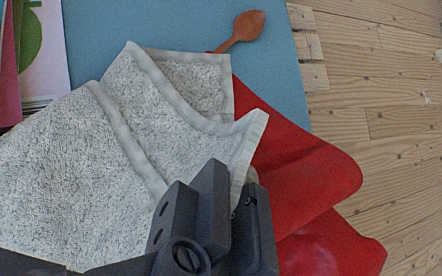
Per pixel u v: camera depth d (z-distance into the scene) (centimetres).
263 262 9.6
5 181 16.3
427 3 181.6
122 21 26.3
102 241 16.8
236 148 13.4
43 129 18.2
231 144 14.5
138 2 27.2
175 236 8.7
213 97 27.1
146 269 8.1
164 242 9.5
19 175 16.7
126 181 19.3
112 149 20.2
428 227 143.7
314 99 122.5
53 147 18.2
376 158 132.8
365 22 145.9
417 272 135.7
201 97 26.8
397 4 163.1
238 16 30.6
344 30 137.7
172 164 19.7
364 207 125.2
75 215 18.1
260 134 12.9
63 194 18.1
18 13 20.9
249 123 13.4
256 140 12.8
